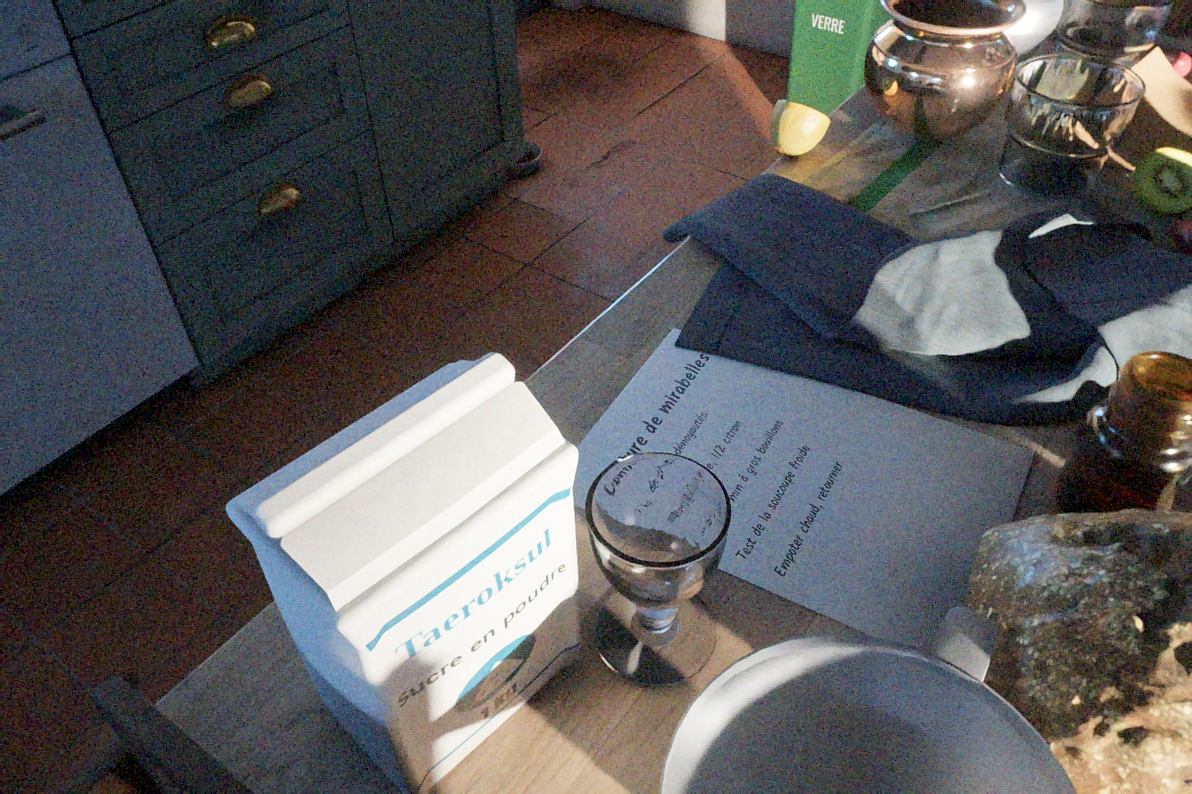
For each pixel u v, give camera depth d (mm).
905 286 550
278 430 1794
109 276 1552
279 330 1991
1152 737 308
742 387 534
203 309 1725
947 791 332
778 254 613
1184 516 374
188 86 1528
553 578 355
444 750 359
